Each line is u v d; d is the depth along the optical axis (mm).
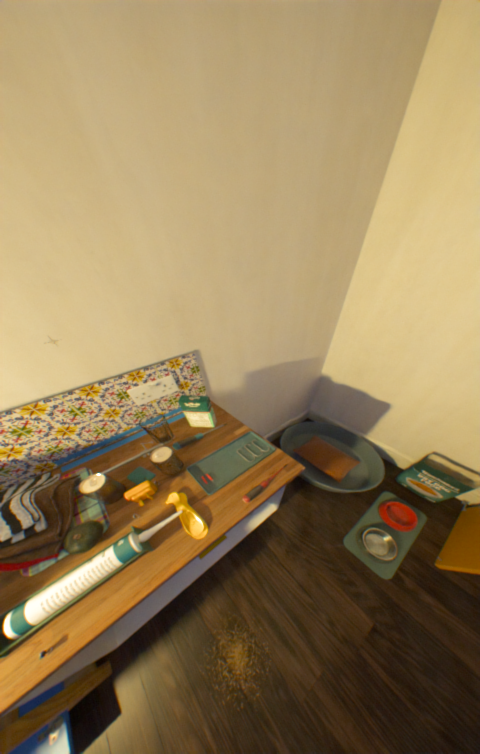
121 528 502
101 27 280
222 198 482
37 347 447
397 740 678
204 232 503
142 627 902
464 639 839
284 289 775
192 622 908
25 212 334
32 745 630
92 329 487
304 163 543
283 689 763
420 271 810
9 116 280
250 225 558
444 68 547
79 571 400
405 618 891
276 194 549
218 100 384
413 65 556
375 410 1348
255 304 736
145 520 515
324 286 906
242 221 539
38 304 408
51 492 512
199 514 521
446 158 624
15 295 382
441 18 514
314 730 697
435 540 1111
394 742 675
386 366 1126
